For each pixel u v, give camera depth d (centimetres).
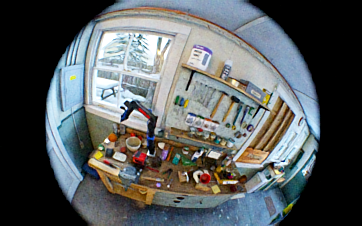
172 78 88.8
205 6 36.5
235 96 97.0
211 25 61.8
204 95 97.2
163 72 88.4
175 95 97.0
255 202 156.3
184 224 104.5
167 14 51.6
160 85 94.9
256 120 112.1
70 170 68.4
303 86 48.5
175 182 85.4
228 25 52.0
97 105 104.2
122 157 85.6
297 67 36.2
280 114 116.3
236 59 79.2
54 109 40.1
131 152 96.5
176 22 61.9
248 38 56.1
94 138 128.6
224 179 104.4
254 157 152.5
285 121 123.2
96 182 106.9
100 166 65.7
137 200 117.6
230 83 77.3
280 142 138.4
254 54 67.6
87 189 87.1
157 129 113.6
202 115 108.4
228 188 93.5
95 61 78.2
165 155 100.2
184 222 107.7
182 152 124.8
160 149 116.4
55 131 44.1
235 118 106.4
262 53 65.6
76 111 83.9
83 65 64.5
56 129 45.8
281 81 77.9
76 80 63.1
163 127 118.2
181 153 122.6
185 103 98.3
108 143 91.0
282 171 144.9
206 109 104.8
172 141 126.4
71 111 74.3
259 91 74.5
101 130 119.5
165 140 125.6
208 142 114.9
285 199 148.1
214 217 122.6
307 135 142.4
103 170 65.5
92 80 86.6
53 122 40.0
